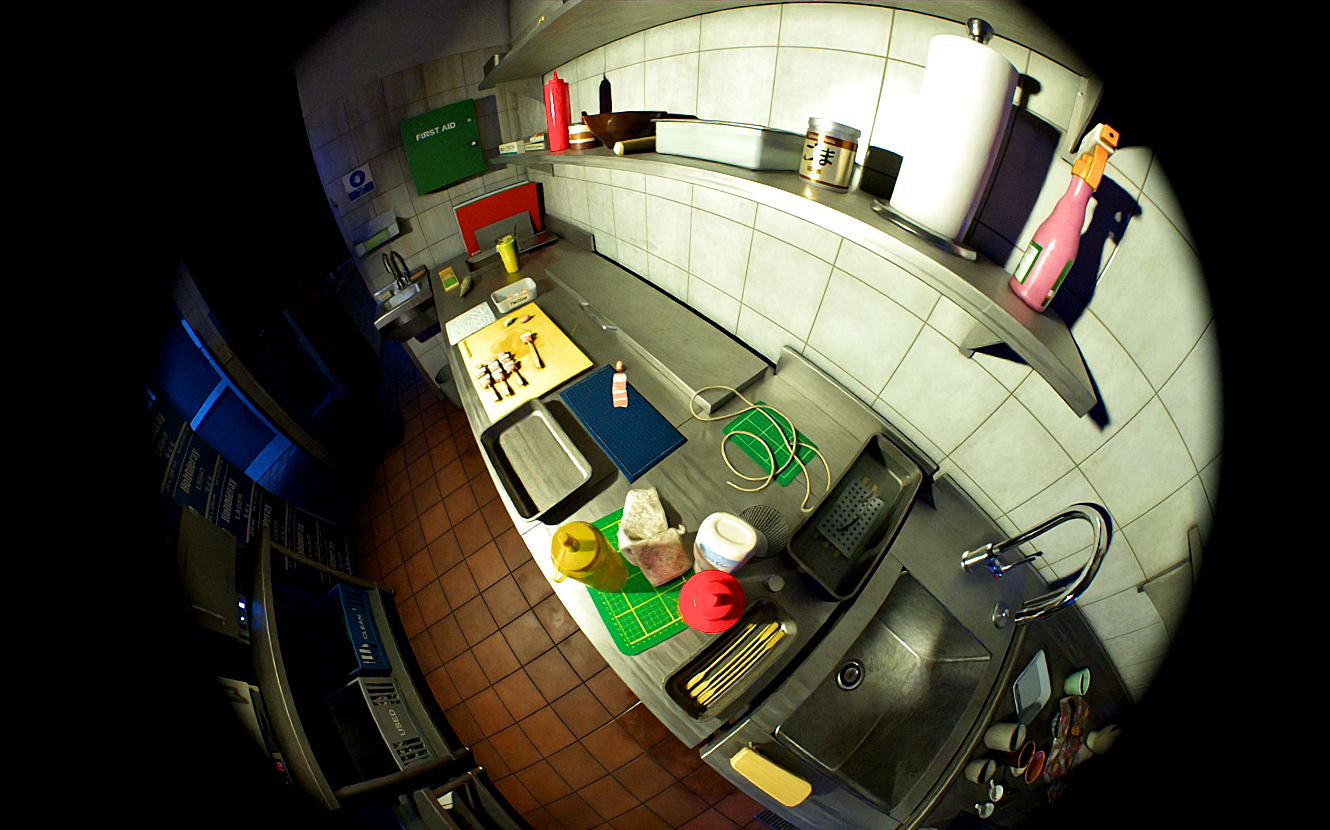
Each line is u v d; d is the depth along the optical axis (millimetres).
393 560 1123
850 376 614
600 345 815
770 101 365
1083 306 174
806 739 448
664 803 616
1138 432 127
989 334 261
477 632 1009
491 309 936
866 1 115
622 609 443
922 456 529
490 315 911
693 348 768
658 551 470
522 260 1171
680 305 882
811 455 629
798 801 209
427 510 1329
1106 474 193
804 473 606
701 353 758
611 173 809
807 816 202
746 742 309
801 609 447
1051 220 124
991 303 168
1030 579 356
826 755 412
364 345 1743
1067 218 105
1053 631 291
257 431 1035
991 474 417
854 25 167
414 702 625
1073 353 148
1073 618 241
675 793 652
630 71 484
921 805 157
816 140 264
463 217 1028
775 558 504
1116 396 160
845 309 539
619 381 733
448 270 1125
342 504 1237
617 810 575
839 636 413
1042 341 142
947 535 510
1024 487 357
